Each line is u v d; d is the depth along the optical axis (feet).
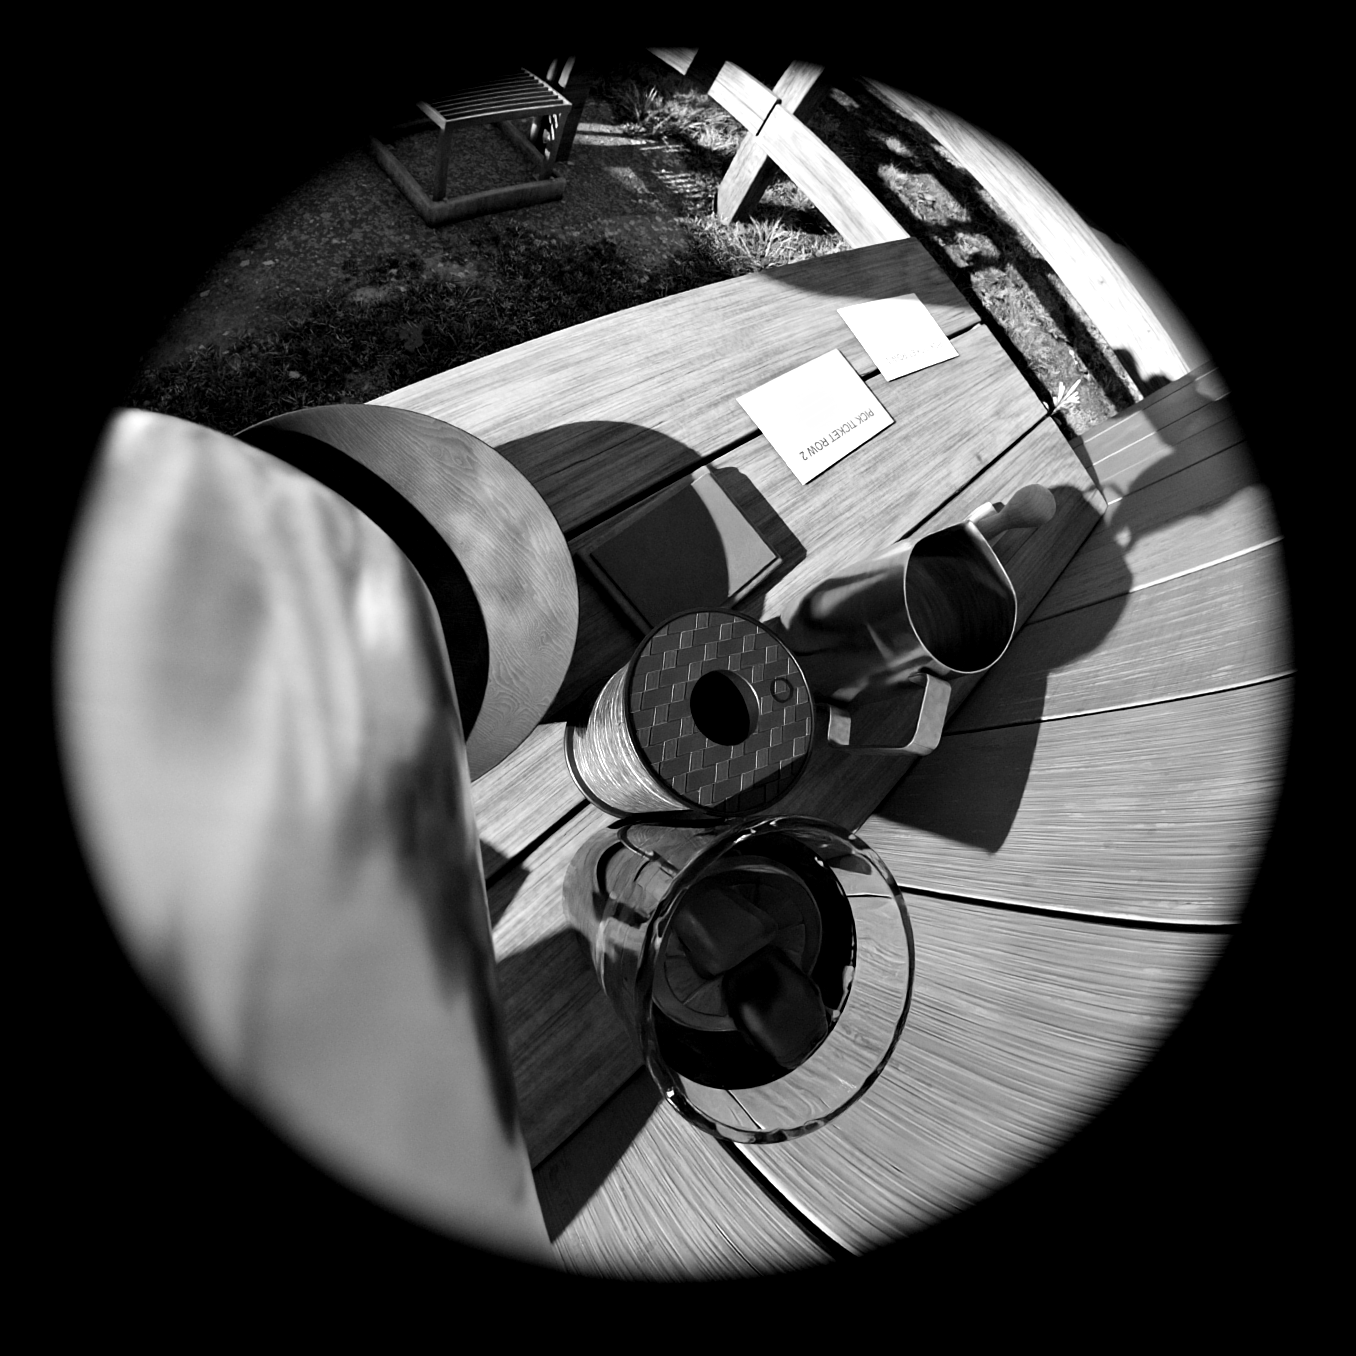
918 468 1.401
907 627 0.800
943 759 1.127
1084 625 1.204
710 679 0.707
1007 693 1.187
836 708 1.040
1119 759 0.758
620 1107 0.783
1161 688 0.820
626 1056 0.826
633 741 0.593
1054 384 8.515
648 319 1.175
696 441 1.145
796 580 1.161
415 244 4.101
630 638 0.989
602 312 4.626
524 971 0.802
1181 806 0.601
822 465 1.256
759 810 0.629
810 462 1.244
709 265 5.279
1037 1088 0.436
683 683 0.638
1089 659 1.063
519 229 4.525
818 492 1.243
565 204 4.785
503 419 0.991
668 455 1.110
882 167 8.335
